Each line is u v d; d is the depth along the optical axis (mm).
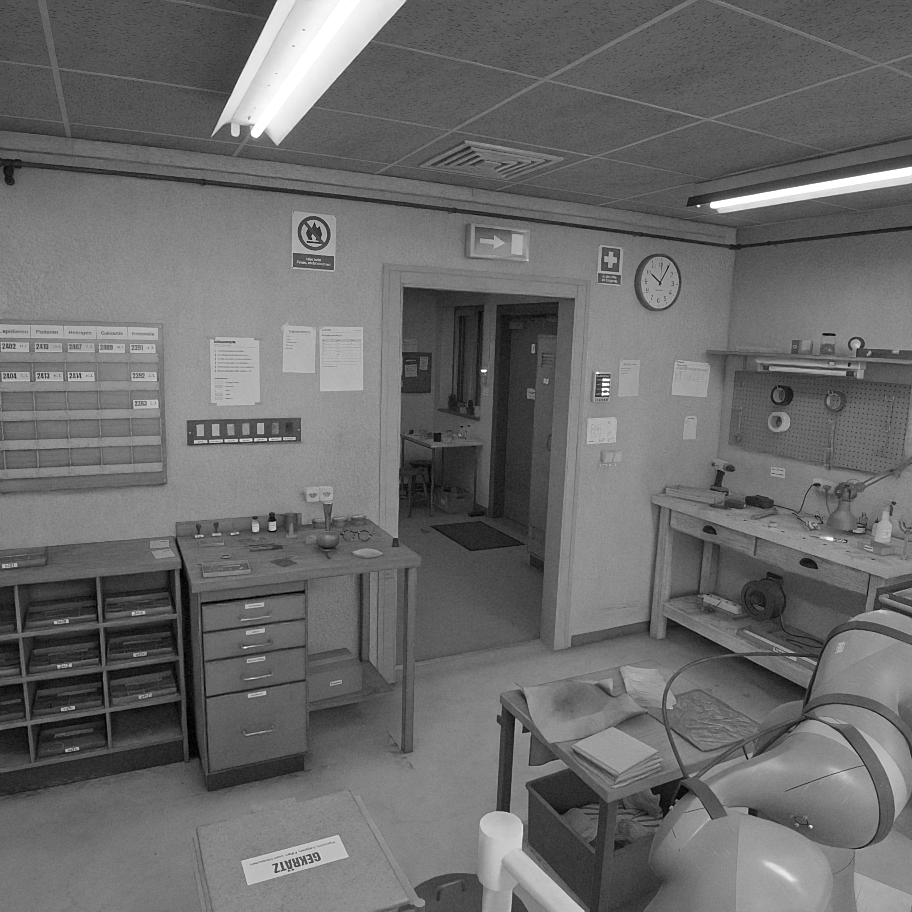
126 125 2455
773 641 3706
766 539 3479
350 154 2820
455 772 2905
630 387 4041
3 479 2698
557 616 4067
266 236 3022
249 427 3109
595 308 3848
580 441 3934
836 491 3601
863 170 2360
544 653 4064
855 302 3553
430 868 2355
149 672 3019
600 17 1530
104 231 2742
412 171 3086
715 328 4268
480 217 3455
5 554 2664
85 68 1905
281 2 1314
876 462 3470
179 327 2927
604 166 2869
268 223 3017
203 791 2709
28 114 2322
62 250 2687
